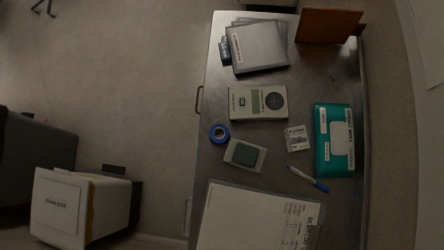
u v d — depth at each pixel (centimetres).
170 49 170.9
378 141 50.9
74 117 165.9
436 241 26.8
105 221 105.2
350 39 64.2
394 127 44.4
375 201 48.9
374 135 53.0
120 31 178.9
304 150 60.5
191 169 151.2
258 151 57.8
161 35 174.3
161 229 144.2
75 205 88.6
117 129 160.9
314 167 59.4
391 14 44.5
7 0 211.3
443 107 29.2
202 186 60.6
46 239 86.7
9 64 186.2
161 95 163.5
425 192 31.8
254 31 66.5
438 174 29.3
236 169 60.8
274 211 57.4
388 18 46.0
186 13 177.0
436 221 27.9
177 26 174.9
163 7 180.4
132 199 136.5
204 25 173.2
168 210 146.6
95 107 166.1
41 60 181.8
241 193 59.0
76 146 159.1
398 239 37.4
